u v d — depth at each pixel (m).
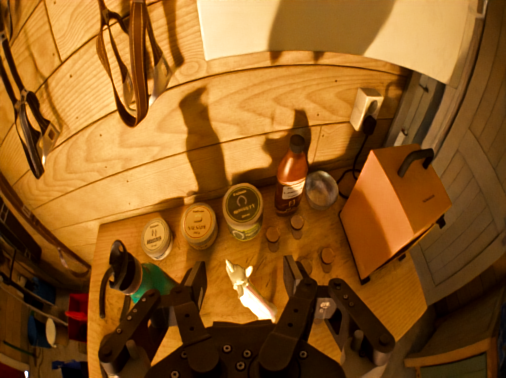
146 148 0.385
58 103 0.221
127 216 0.531
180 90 0.320
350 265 0.417
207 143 0.422
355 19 0.097
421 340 0.722
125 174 0.416
